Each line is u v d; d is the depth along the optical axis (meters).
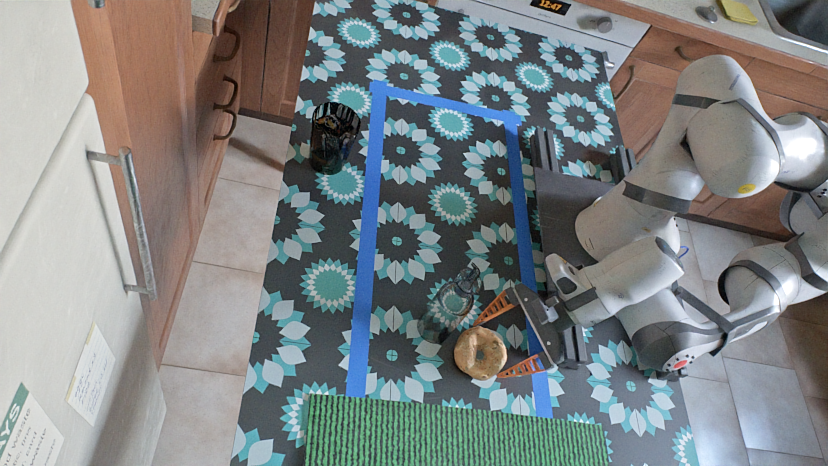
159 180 1.074
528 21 1.645
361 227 1.072
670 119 0.949
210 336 1.654
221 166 1.967
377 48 1.349
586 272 0.916
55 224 0.550
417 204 1.138
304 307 0.957
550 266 0.910
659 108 1.891
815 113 1.872
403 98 1.284
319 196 1.083
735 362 2.145
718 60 0.909
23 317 0.520
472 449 0.906
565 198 1.196
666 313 0.903
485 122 1.319
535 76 1.461
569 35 1.676
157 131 0.991
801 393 2.156
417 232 1.103
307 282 0.983
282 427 0.848
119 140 0.818
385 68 1.320
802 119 0.891
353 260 1.031
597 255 1.123
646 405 1.043
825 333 2.359
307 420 0.862
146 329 1.045
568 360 1.006
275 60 1.807
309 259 1.007
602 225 1.095
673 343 0.877
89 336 0.720
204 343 1.638
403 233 1.092
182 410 1.530
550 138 1.290
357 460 0.849
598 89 1.507
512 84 1.419
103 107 0.712
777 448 1.996
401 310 1.005
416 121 1.258
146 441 1.273
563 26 1.673
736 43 1.615
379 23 1.399
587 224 1.129
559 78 1.485
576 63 1.541
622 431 1.001
